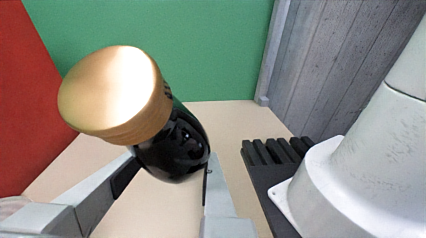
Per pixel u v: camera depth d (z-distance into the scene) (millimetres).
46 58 319
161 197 266
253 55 491
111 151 356
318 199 151
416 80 97
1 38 246
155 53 463
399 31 482
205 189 74
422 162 101
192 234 221
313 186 156
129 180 92
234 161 332
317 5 426
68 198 62
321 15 431
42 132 308
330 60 509
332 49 489
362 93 602
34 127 293
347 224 131
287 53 562
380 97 119
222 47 470
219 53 479
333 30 457
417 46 98
